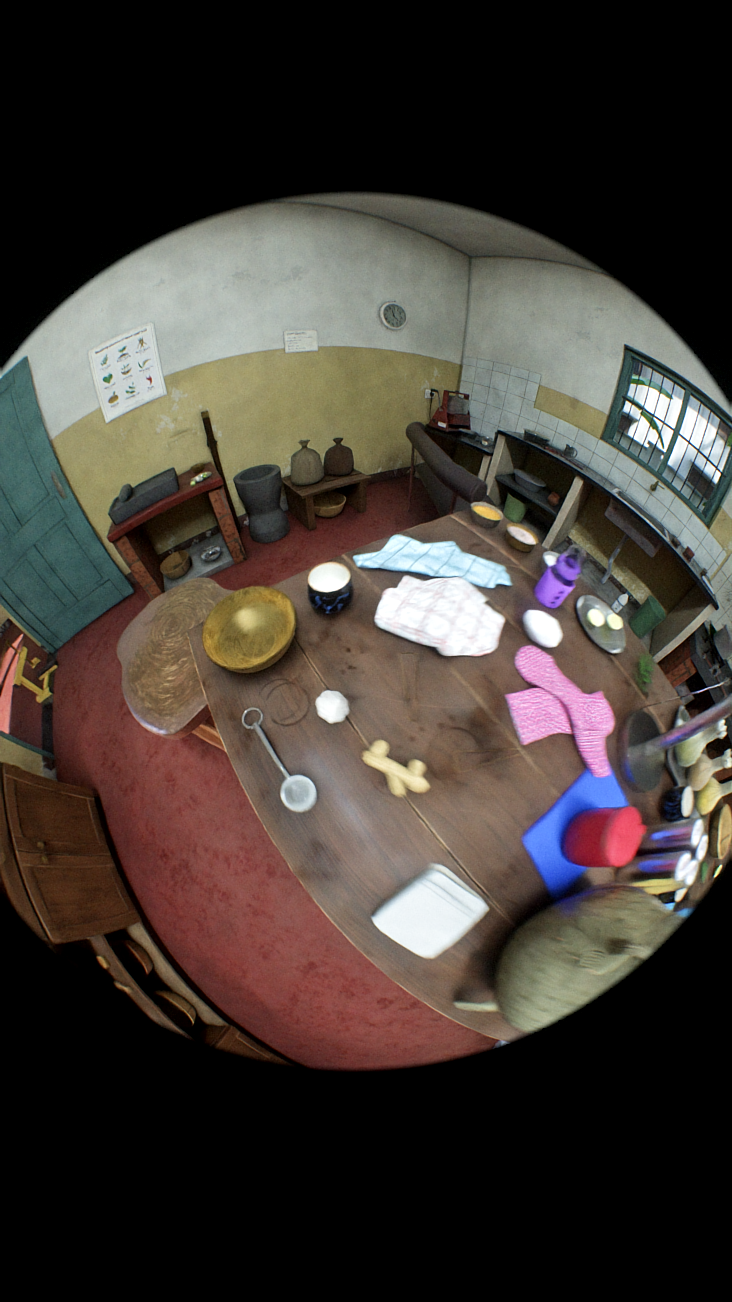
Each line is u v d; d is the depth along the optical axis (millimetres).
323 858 248
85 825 544
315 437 1758
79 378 389
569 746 312
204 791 917
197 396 1033
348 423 1793
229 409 1232
